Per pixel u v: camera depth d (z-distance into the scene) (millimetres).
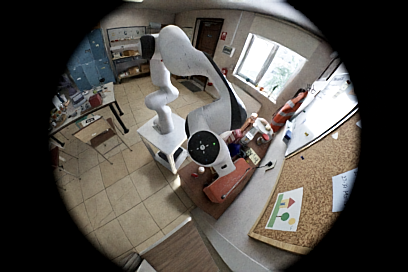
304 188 189
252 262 114
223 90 223
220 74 214
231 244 216
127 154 1280
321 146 228
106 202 795
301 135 440
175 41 188
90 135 661
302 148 340
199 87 3079
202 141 183
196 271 577
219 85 222
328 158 168
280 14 607
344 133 143
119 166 1136
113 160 1150
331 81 367
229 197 546
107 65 1716
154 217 908
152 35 214
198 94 2768
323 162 180
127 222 760
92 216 604
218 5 1036
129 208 872
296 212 152
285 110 922
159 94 510
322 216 86
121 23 1274
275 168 481
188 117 249
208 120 229
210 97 2818
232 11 1091
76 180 737
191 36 2139
